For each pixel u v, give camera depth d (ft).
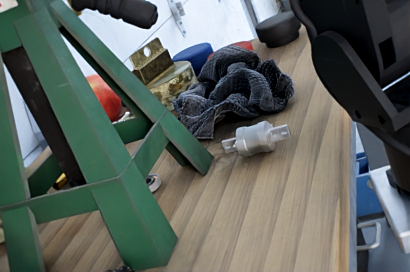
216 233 1.481
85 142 1.448
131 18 1.250
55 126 1.603
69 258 1.675
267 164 1.721
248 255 1.338
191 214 1.626
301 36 2.828
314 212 1.392
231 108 2.011
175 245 1.507
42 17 1.456
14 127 1.518
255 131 1.756
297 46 2.702
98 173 1.452
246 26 8.881
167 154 2.111
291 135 1.839
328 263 1.200
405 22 1.051
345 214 1.432
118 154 1.472
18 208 1.556
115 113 2.610
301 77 2.294
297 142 1.776
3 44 1.489
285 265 1.251
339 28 1.085
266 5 11.410
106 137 1.461
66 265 1.644
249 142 1.759
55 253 1.740
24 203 1.542
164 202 1.762
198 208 1.642
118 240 1.469
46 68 1.445
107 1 1.248
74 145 1.460
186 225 1.580
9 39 1.478
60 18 1.527
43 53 1.440
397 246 3.202
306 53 2.551
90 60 1.688
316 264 1.213
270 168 1.690
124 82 1.651
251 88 2.093
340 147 1.644
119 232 1.464
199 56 2.860
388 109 1.037
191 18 6.671
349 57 1.053
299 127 1.871
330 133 1.743
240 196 1.608
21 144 3.403
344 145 1.700
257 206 1.523
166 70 2.674
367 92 1.055
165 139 1.728
